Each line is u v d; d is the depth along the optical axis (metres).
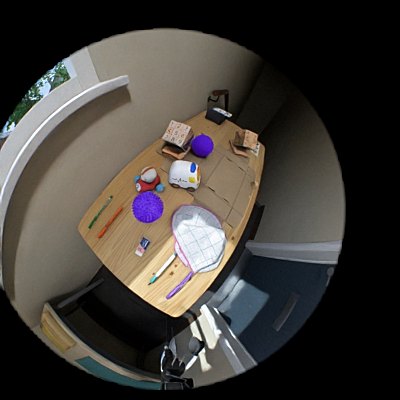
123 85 0.116
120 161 0.342
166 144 0.382
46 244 0.203
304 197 0.383
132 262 0.277
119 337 0.604
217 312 0.695
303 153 0.406
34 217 0.138
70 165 0.184
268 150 1.436
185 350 0.366
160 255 0.282
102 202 0.326
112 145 0.263
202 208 0.294
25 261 0.114
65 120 0.100
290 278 0.308
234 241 0.285
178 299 0.244
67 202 0.236
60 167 0.161
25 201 0.101
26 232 0.118
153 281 0.255
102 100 0.130
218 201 0.317
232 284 0.854
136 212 0.240
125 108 0.194
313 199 0.274
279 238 0.544
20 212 0.092
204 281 0.257
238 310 0.538
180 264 0.274
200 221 0.293
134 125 0.269
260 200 1.149
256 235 0.885
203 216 0.302
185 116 0.434
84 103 0.094
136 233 0.299
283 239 0.494
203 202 0.317
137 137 0.322
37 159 0.094
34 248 0.153
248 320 0.365
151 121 0.308
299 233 0.349
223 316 0.609
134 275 0.266
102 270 0.929
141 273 0.268
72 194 0.241
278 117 1.115
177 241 0.280
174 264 0.275
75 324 0.413
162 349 0.485
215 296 0.830
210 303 0.808
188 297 0.245
